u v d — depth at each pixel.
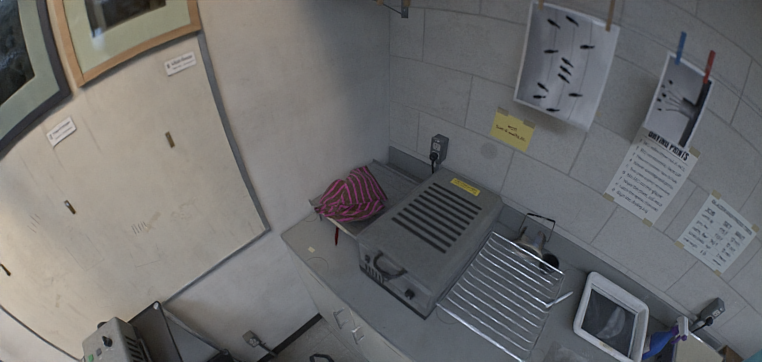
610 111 0.507
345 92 0.900
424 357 0.629
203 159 0.610
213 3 0.439
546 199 0.799
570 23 0.372
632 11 0.323
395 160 1.254
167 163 0.532
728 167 0.247
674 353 0.339
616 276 0.660
